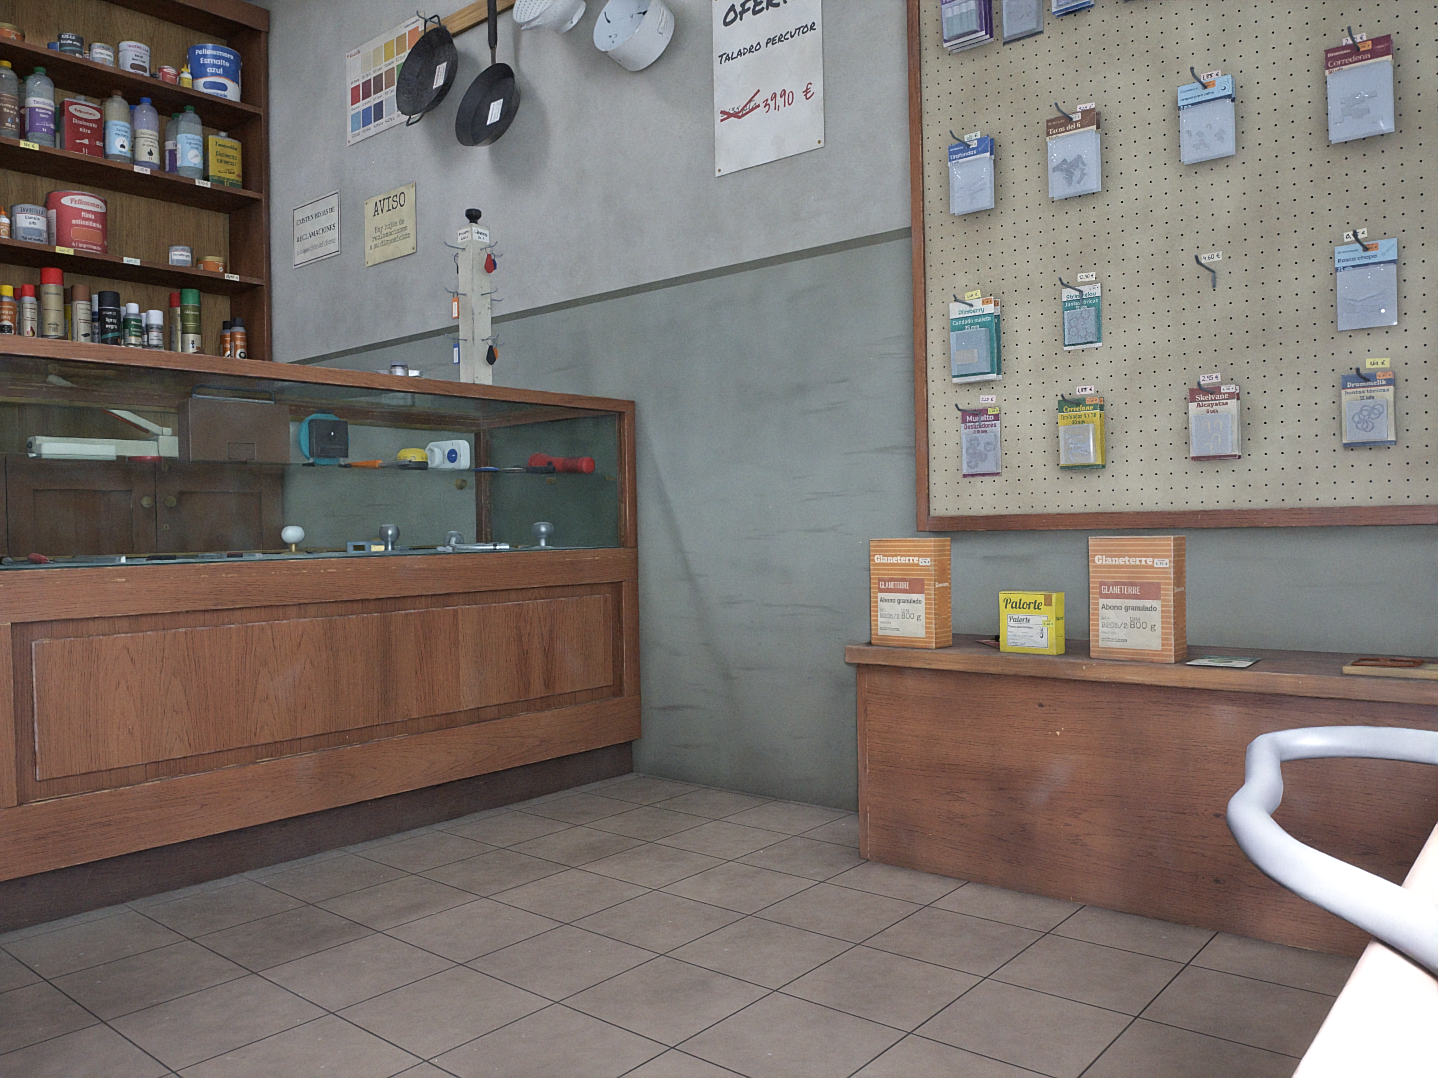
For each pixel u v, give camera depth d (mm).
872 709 1956
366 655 2121
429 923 1687
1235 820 180
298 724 2010
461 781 2320
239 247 3900
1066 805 1728
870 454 2263
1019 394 2018
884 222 2228
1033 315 1997
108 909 1760
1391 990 117
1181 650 1646
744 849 2053
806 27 2335
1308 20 1689
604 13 2587
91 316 3390
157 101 3639
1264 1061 1196
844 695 2318
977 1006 1359
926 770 1888
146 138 3525
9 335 1637
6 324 3182
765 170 2419
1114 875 1680
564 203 2839
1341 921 1478
